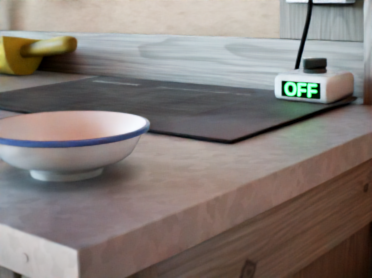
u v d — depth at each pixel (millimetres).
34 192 434
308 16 813
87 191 438
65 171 445
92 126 537
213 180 463
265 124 640
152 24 1076
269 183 478
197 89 874
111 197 424
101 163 450
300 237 588
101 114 539
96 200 418
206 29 1012
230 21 985
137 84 932
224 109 726
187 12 1031
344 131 626
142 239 371
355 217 684
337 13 841
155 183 457
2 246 372
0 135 496
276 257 556
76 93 858
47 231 360
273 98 792
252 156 533
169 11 1053
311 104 745
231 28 985
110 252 351
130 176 476
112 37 1082
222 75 957
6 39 1093
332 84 738
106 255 349
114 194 431
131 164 511
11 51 1102
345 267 735
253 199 462
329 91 737
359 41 828
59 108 748
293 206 574
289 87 764
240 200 449
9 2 1296
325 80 738
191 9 1026
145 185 452
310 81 748
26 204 408
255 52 920
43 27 1239
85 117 541
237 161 517
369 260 791
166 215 388
